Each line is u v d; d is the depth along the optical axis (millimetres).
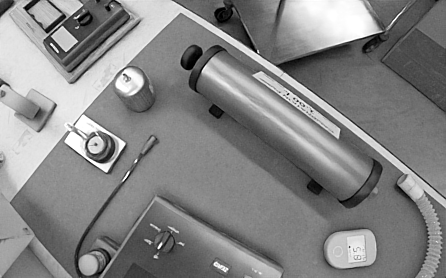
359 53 1543
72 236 435
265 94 397
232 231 438
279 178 459
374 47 1471
